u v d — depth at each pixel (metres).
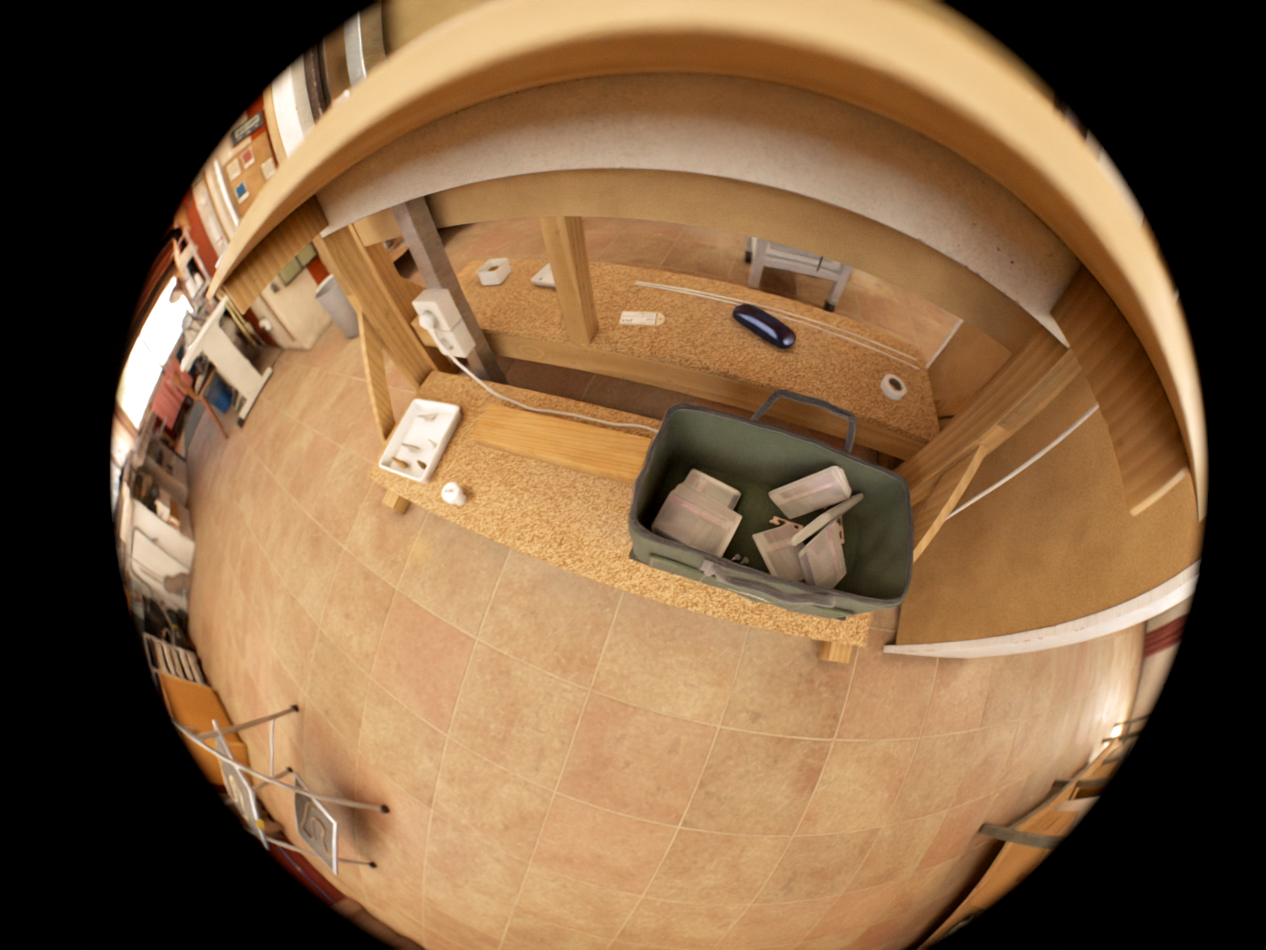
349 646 0.638
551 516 0.628
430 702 0.607
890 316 1.247
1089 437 0.211
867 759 0.541
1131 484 0.062
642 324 0.721
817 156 0.176
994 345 0.478
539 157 0.231
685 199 0.363
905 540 0.427
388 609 0.706
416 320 0.778
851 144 0.153
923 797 0.436
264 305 0.835
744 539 0.601
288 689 0.504
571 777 0.554
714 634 0.718
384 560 0.767
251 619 0.579
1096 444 0.194
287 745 0.375
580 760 0.577
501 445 0.658
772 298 0.779
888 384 0.638
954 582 0.510
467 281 0.848
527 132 0.203
